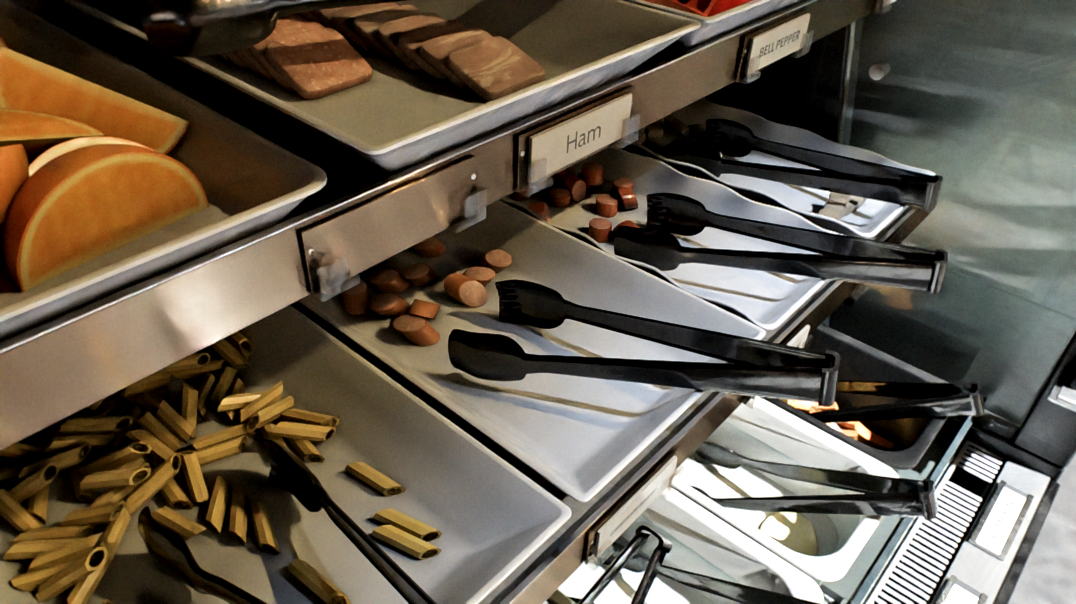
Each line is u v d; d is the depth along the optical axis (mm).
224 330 285
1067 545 1394
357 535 400
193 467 460
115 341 254
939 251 582
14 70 301
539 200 758
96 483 445
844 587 746
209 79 382
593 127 400
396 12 467
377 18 458
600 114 399
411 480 466
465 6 490
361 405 498
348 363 513
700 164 782
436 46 422
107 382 258
